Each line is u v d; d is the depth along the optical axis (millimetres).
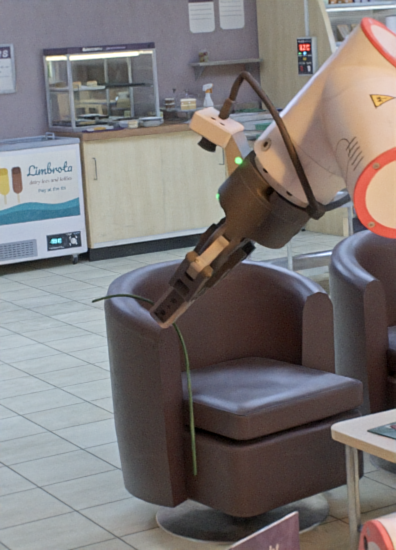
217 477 3909
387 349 4490
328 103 1064
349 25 10431
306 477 3982
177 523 4174
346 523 4121
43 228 9009
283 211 1118
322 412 3982
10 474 4798
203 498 3980
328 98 1066
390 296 4840
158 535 4121
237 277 4431
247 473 3850
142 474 4040
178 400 3995
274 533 1466
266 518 4151
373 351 4448
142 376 3950
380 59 1054
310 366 4305
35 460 4941
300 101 1098
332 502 4310
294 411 3913
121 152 9264
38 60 9529
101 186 9220
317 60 9691
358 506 3647
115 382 4082
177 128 9412
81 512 4365
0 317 7591
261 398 3904
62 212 9063
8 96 9450
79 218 9130
